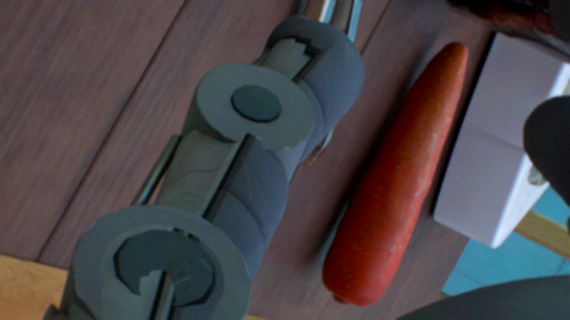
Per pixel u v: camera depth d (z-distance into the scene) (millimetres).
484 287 91
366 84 563
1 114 303
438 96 614
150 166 396
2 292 1887
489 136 766
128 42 343
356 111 569
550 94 733
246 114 161
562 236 1171
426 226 847
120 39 338
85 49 324
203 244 140
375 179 614
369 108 585
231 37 404
